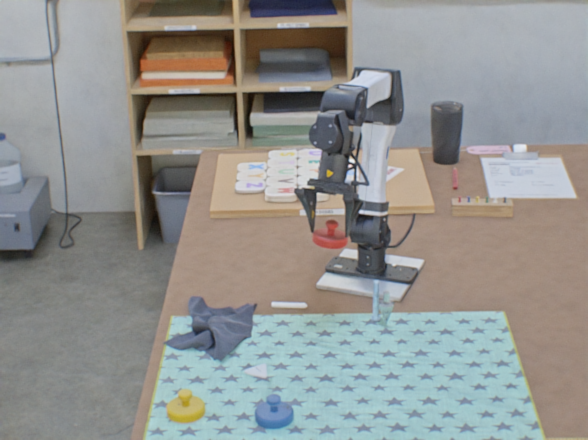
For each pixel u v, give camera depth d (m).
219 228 2.890
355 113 2.280
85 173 5.219
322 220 2.918
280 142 4.748
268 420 2.072
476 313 2.449
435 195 3.046
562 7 4.905
